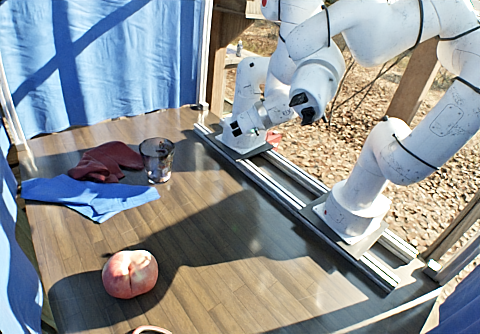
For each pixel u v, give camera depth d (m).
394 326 0.455
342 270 0.551
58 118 0.802
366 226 0.566
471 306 0.342
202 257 0.529
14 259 0.335
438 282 0.549
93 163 0.659
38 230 0.509
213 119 1.051
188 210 0.629
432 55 0.758
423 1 0.329
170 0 0.828
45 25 0.639
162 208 0.622
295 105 0.361
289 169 0.797
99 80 0.835
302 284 0.511
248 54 2.044
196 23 0.941
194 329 0.412
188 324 0.417
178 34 0.910
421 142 0.353
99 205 0.590
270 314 0.452
